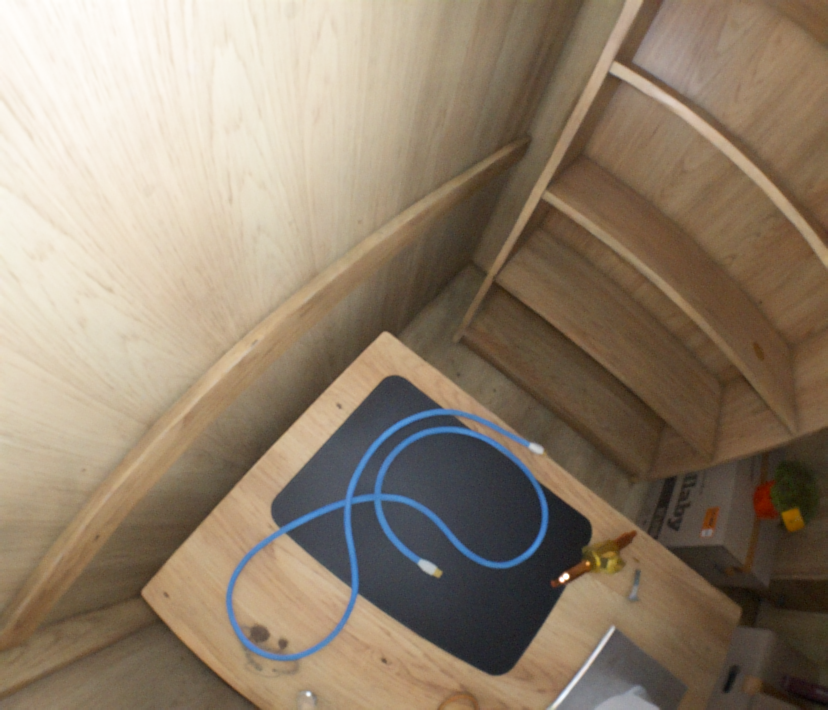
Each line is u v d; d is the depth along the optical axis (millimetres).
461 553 386
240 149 200
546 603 363
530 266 767
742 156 251
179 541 527
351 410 455
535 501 430
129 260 178
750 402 575
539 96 605
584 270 802
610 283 801
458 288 1134
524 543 401
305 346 524
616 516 434
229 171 206
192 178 183
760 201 398
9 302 106
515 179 846
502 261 682
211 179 197
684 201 532
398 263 630
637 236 508
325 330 551
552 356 964
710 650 317
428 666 311
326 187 314
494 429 470
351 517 389
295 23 150
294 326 412
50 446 175
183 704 316
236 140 192
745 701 299
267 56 157
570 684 299
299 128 230
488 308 1005
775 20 177
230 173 208
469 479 433
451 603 354
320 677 285
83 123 95
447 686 298
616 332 723
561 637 341
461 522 405
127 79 99
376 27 199
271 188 254
